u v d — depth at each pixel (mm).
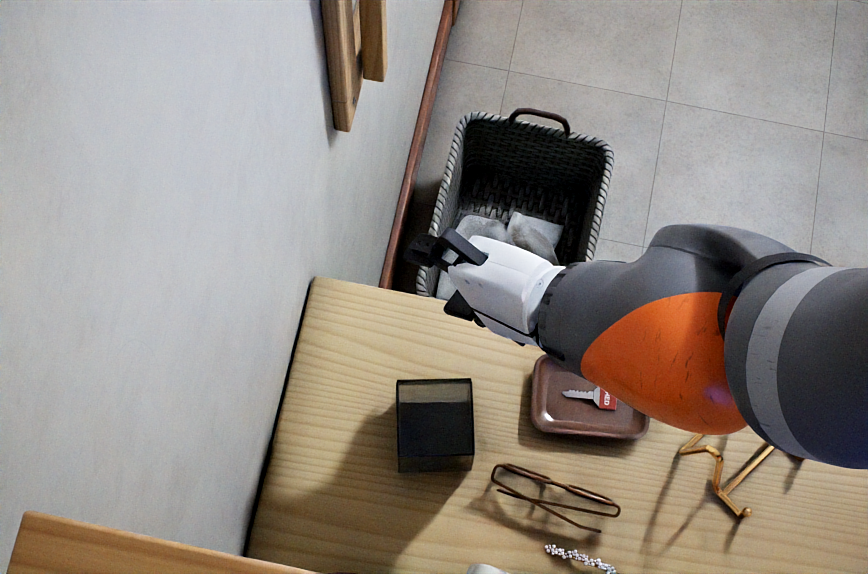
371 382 1431
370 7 1273
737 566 1370
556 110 2551
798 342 865
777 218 2483
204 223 918
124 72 674
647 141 2532
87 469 749
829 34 2613
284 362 1412
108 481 799
